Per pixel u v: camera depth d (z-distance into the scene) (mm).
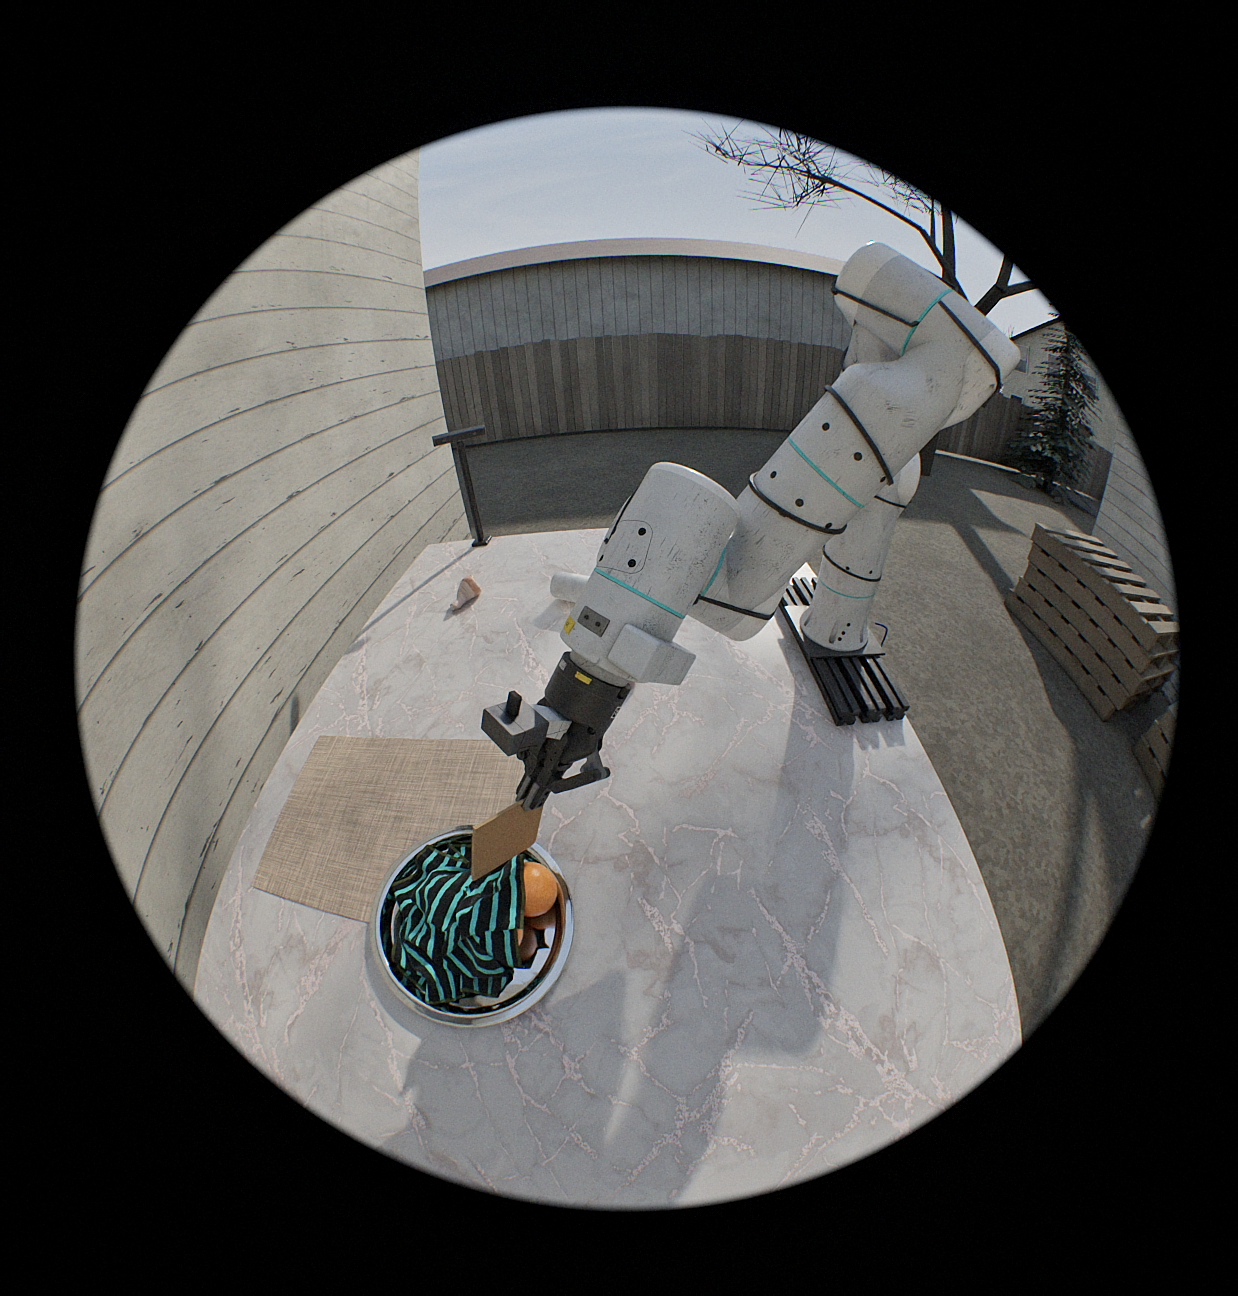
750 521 393
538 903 453
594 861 551
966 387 238
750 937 452
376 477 1286
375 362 1150
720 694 790
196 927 415
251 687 742
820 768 645
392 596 1159
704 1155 234
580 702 374
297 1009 332
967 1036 270
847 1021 344
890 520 625
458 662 901
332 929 443
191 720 549
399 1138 218
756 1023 365
